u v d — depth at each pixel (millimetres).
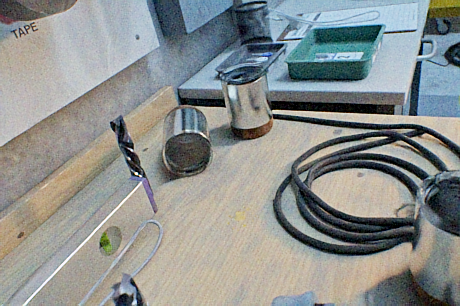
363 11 997
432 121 556
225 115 703
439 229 270
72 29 529
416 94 1406
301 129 609
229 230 450
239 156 579
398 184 459
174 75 802
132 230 465
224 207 487
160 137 681
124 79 676
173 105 771
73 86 540
